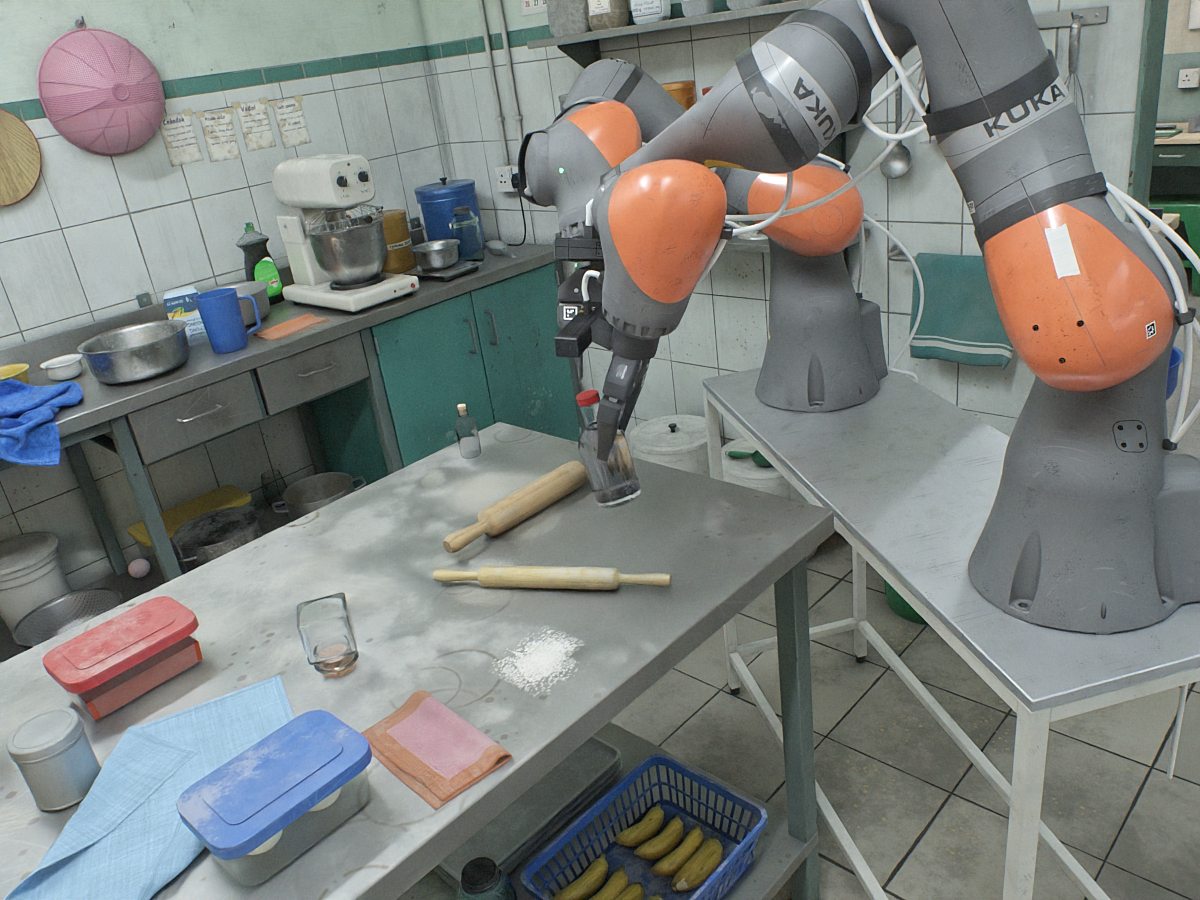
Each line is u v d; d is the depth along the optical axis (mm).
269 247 3124
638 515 1427
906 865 1787
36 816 986
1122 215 2040
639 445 2972
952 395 2492
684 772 1668
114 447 2555
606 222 1029
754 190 1601
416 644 1189
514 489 1570
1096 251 911
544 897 1451
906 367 2556
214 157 2931
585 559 1327
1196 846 1734
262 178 3059
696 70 2654
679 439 2973
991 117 951
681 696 2332
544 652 1135
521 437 1776
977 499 1368
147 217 2822
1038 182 939
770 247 1775
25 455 2155
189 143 2867
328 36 3127
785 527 1334
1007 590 1108
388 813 924
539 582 1255
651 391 3289
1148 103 1963
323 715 971
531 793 1752
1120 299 905
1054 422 1062
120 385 2416
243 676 1174
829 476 1498
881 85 2302
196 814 861
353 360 2772
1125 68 1929
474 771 958
